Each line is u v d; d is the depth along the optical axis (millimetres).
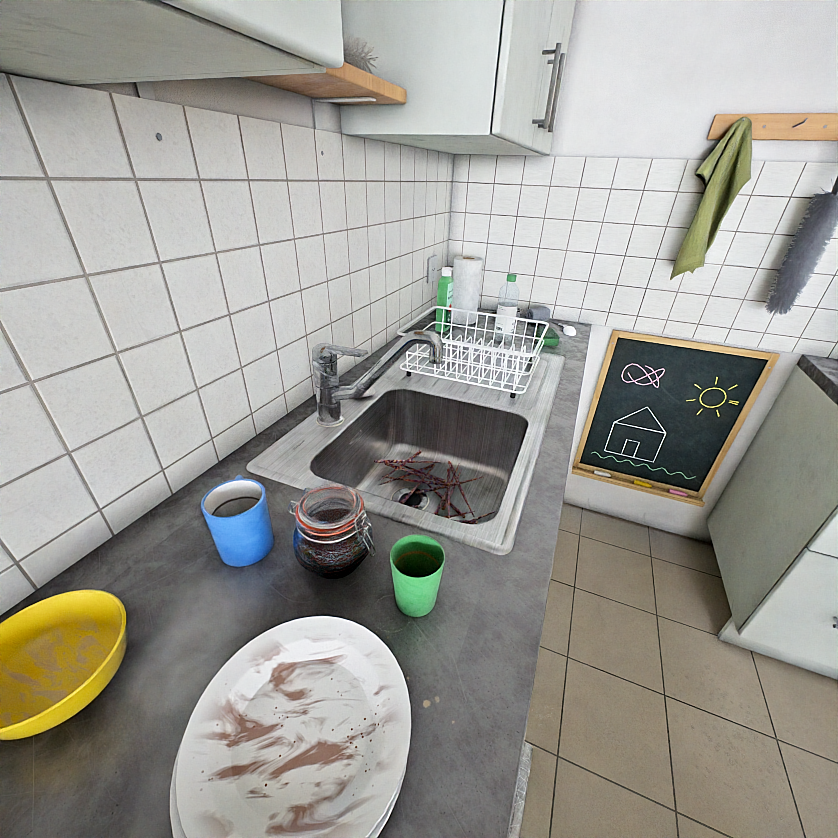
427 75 761
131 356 558
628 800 1057
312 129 778
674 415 1611
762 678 1333
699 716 1230
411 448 1107
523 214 1474
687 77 1156
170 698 416
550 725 1196
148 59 316
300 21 274
